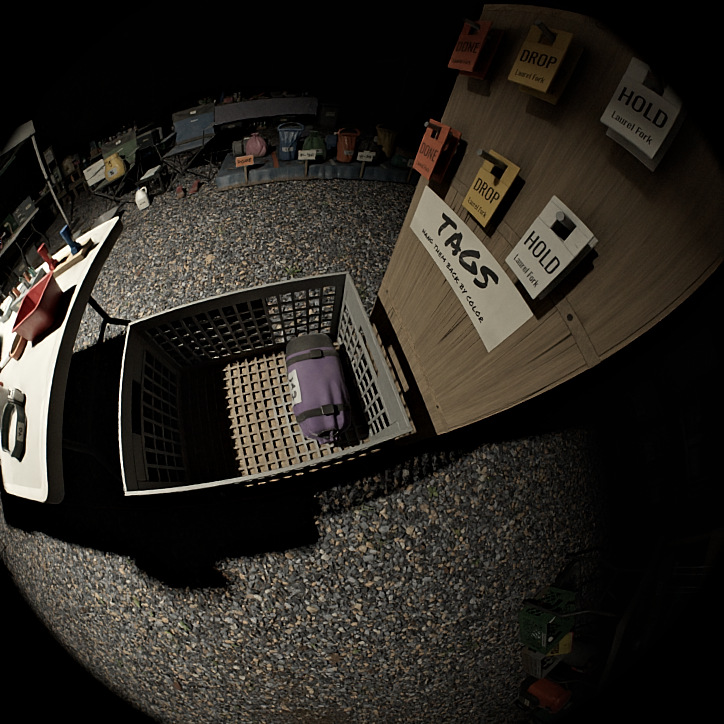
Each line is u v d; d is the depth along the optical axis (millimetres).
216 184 1736
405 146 3476
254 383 680
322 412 533
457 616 604
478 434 1062
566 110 77
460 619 593
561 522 867
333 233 1540
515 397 279
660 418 767
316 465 611
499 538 824
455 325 380
